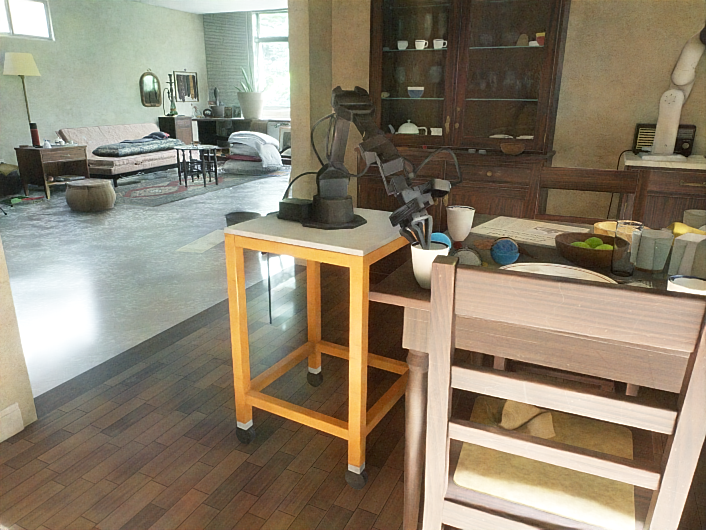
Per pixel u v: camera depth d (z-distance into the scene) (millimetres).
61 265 3712
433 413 895
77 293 3195
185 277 3494
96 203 5348
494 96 3178
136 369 2321
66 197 5349
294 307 3018
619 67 2888
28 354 2444
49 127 7109
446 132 3057
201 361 2396
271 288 3311
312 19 3287
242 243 1578
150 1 8055
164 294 3194
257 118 9136
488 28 3090
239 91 9063
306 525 1488
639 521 921
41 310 2940
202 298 3137
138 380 2232
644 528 851
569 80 3008
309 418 1634
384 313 2947
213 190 6645
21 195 6230
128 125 7704
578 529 903
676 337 695
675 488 771
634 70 2862
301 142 3502
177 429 1908
